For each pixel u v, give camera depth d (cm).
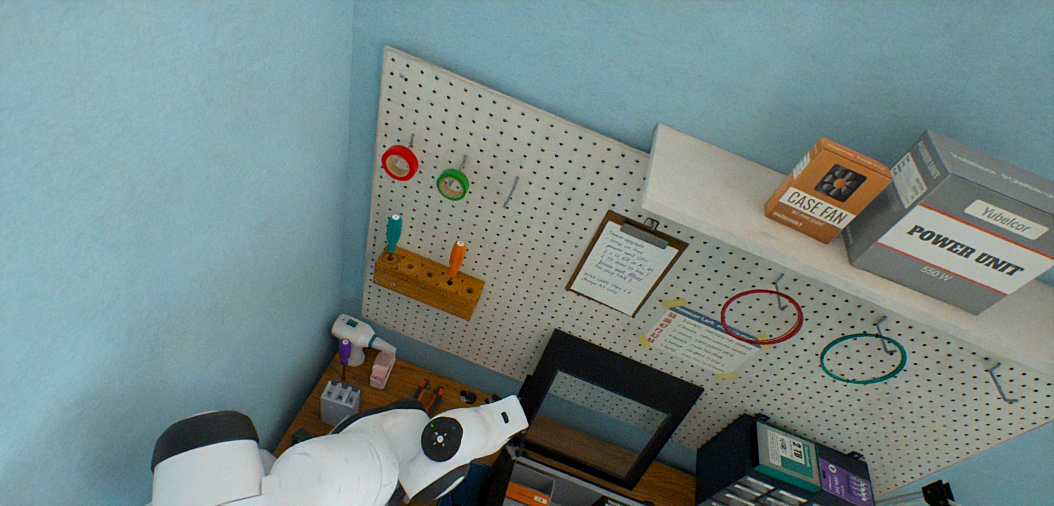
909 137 76.8
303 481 59.2
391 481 70.7
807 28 70.8
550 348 125.6
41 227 45.8
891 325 97.5
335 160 101.7
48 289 49.0
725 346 112.2
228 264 78.2
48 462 57.7
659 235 96.5
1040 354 73.3
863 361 105.3
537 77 85.2
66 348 53.9
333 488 60.2
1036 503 125.0
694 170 78.6
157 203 58.6
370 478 65.9
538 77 85.1
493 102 87.6
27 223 44.3
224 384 92.4
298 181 89.9
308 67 78.7
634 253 101.0
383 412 86.4
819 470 117.8
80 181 47.8
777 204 74.0
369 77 93.1
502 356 135.9
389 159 94.6
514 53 83.4
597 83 83.3
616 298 110.0
